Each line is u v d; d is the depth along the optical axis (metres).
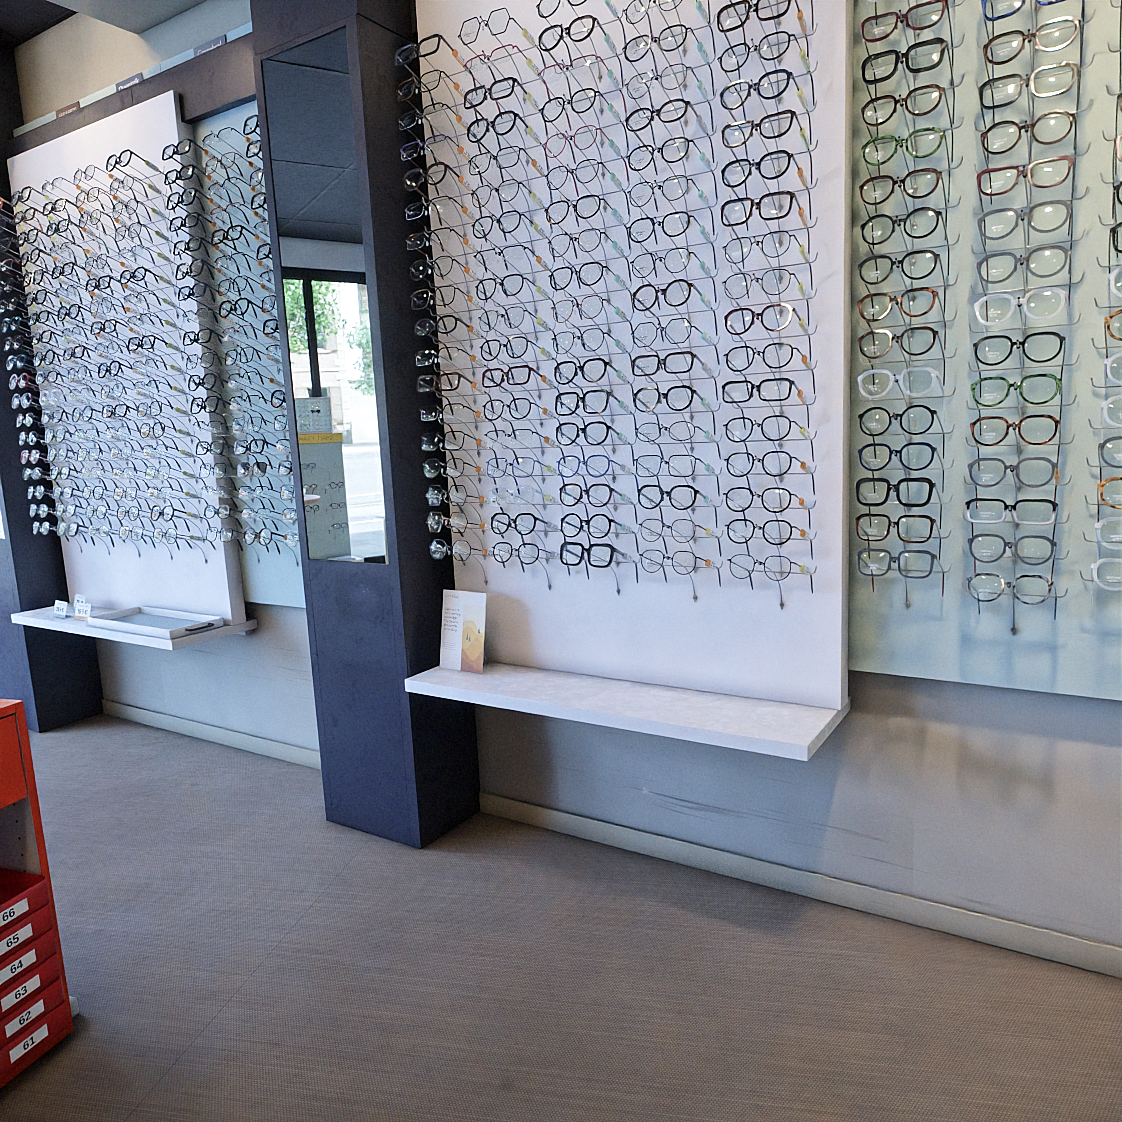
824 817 1.852
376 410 2.023
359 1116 1.341
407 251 2.039
